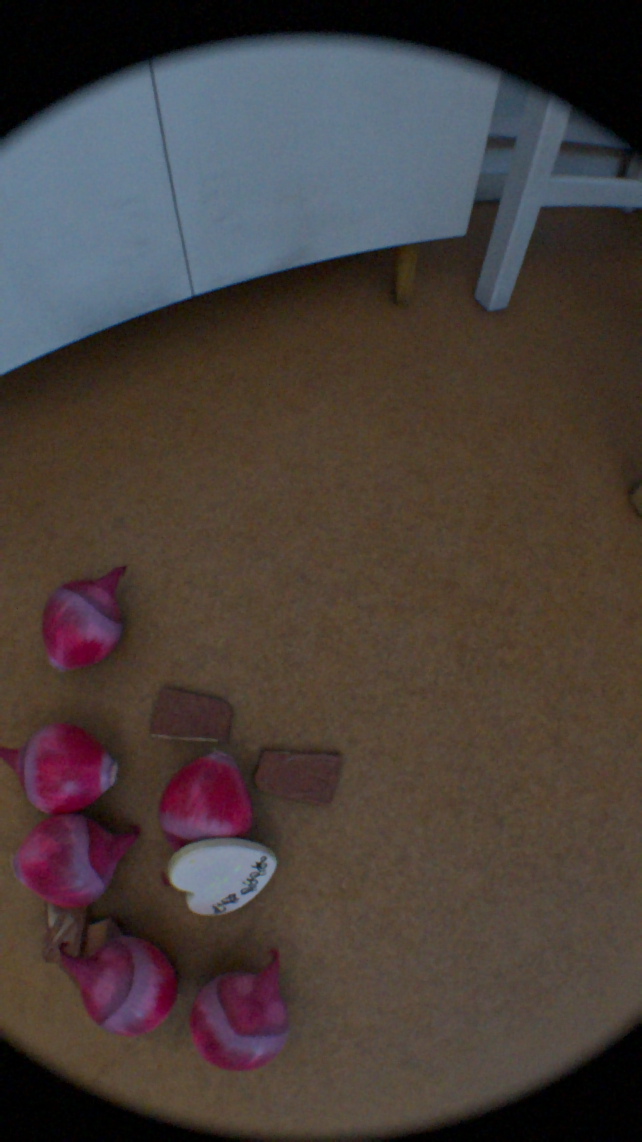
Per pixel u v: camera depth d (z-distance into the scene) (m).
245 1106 0.268
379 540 0.469
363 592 0.447
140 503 0.486
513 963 0.316
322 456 0.510
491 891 0.341
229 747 0.390
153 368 0.570
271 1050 0.246
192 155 0.308
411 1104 0.269
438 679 0.414
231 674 0.415
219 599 0.443
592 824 0.360
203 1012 0.256
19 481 0.500
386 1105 0.269
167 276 0.397
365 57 0.278
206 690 0.409
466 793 0.375
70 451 0.516
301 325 0.602
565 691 0.408
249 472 0.501
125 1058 0.281
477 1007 0.302
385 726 0.398
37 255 0.319
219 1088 0.275
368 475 0.500
